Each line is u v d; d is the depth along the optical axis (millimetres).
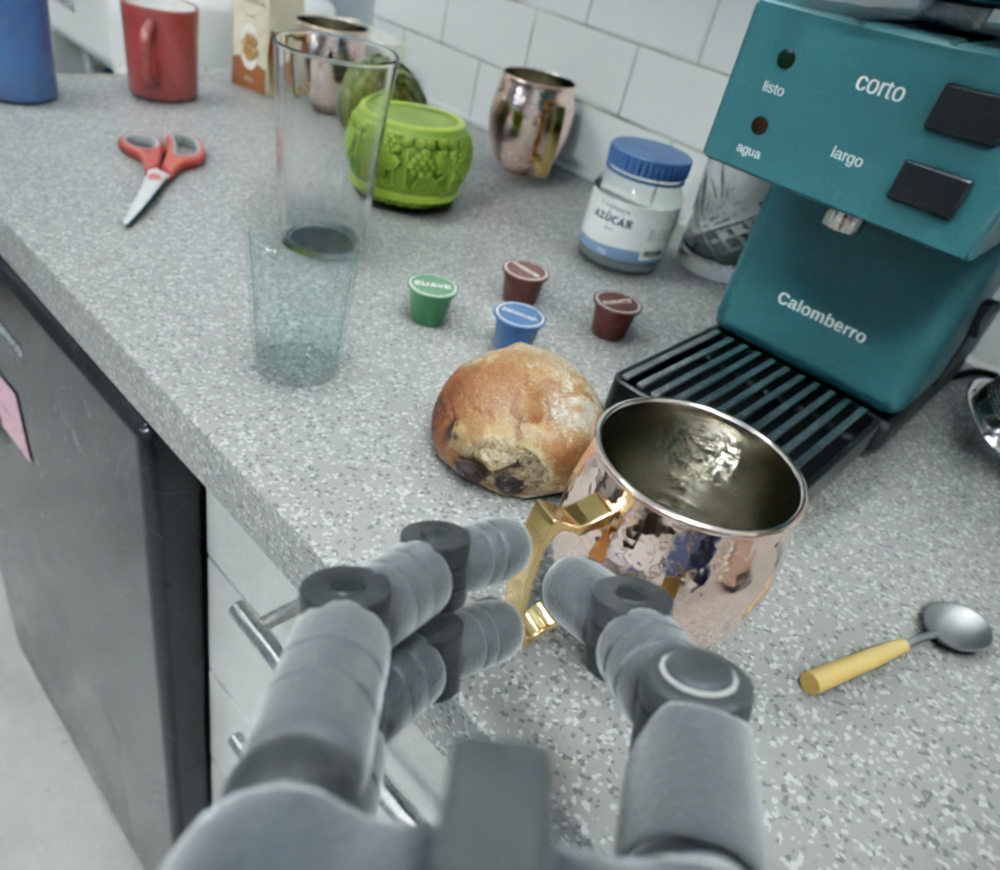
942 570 440
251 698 616
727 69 760
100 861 1056
